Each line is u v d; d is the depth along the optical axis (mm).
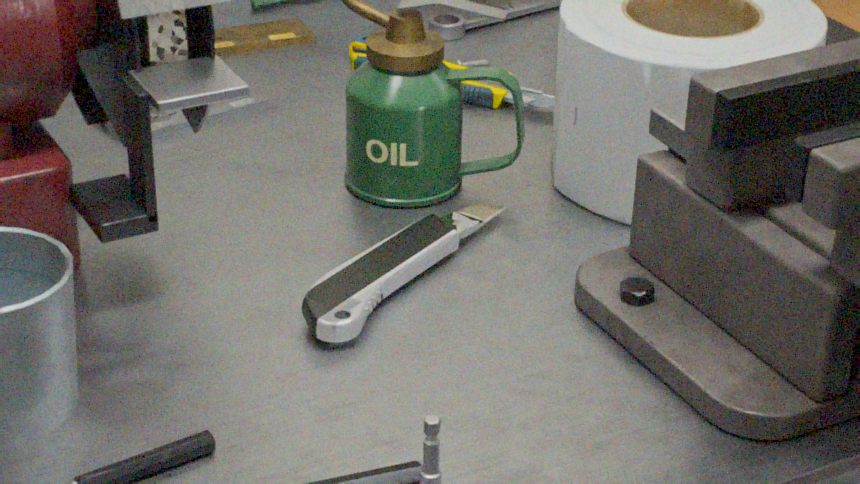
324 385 833
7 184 869
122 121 896
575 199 1001
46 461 776
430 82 968
